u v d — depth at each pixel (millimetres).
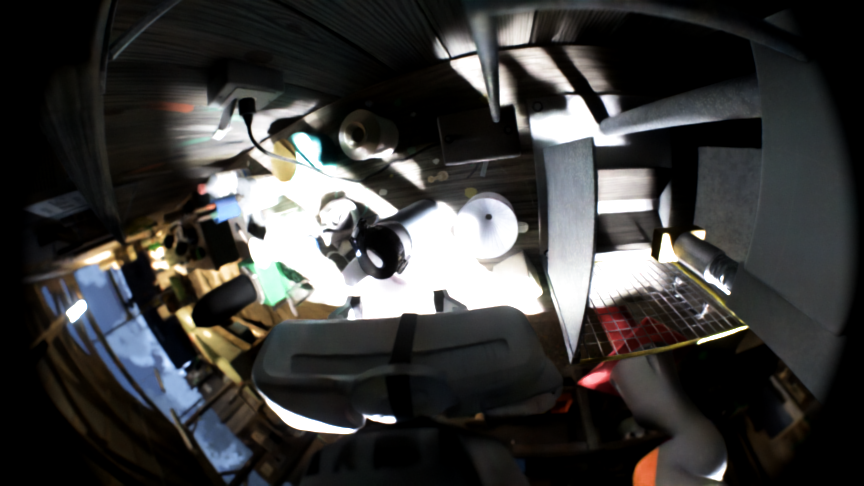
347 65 364
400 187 529
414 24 274
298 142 459
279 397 85
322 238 656
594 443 905
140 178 349
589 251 173
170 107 201
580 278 201
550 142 395
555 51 332
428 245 561
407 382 98
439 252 559
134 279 3452
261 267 651
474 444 56
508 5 52
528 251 496
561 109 366
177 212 828
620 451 1822
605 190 370
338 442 57
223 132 234
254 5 127
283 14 165
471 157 322
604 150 365
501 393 109
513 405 102
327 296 745
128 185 316
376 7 213
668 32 194
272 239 569
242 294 638
